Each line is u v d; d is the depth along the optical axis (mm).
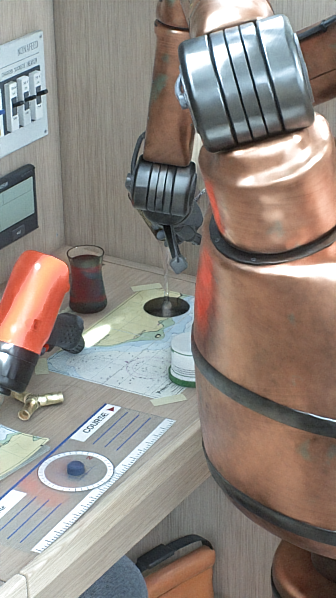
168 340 2196
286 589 1792
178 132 1822
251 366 1582
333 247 1516
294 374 1544
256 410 1592
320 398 1537
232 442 1651
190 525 2571
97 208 2443
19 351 1973
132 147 2361
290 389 1554
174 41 1781
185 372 2066
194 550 2533
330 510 1593
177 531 2592
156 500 1942
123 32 2289
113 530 1862
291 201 1486
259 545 2508
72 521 1784
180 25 1766
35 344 1986
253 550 2519
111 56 2317
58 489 1842
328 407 1536
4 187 2301
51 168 2425
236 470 1666
